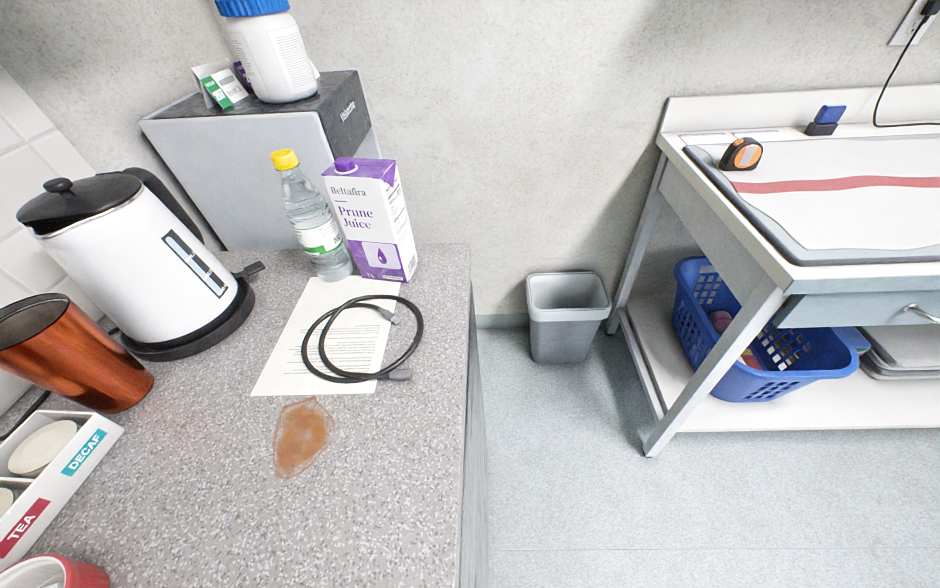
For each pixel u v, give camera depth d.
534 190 1.183
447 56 0.911
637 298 1.559
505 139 1.062
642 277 1.468
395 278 0.601
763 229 0.666
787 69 0.931
